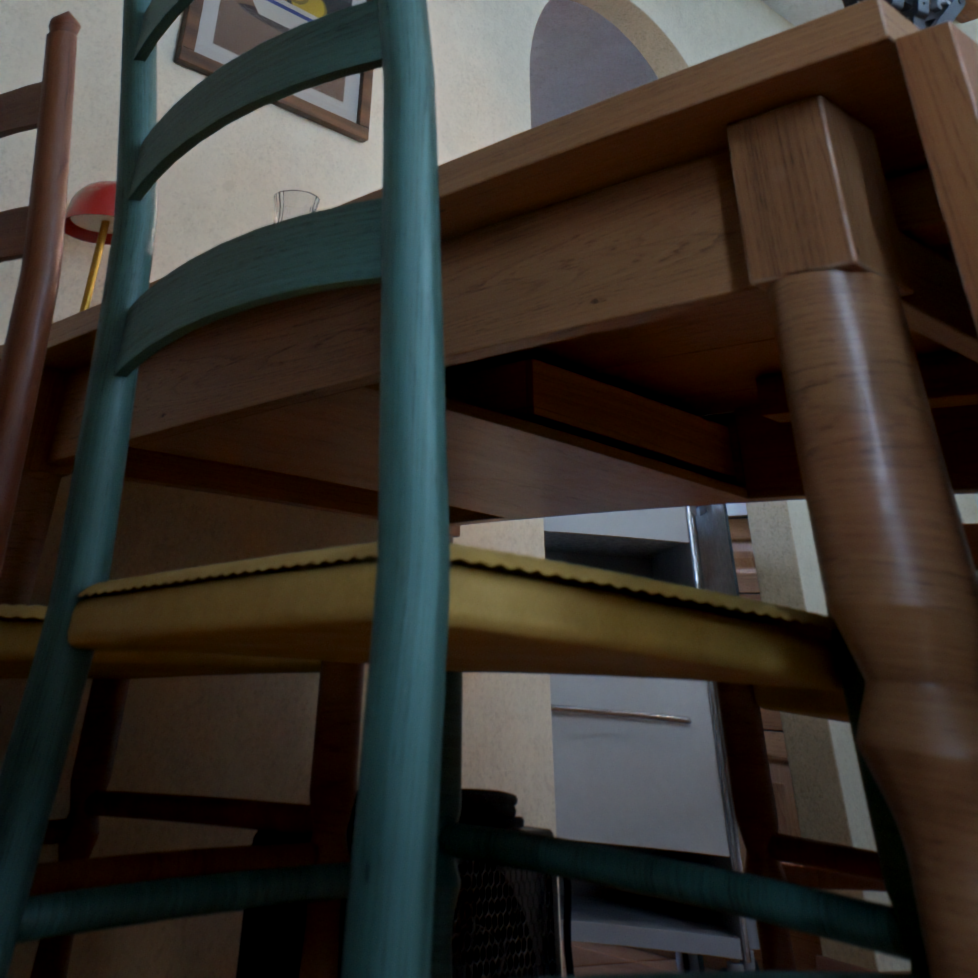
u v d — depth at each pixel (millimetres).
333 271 633
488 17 2648
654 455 1335
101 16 1822
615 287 807
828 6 3951
